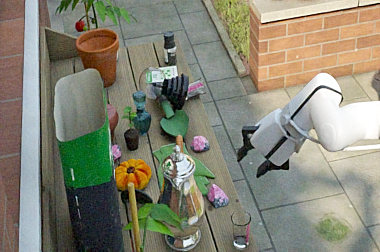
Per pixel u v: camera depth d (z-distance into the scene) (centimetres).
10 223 117.6
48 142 171.3
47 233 141.7
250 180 308.5
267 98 363.2
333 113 129.8
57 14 464.7
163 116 196.7
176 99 193.2
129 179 168.6
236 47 405.6
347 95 360.6
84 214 137.4
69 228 160.6
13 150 145.4
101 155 131.3
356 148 134.4
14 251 117.7
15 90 165.8
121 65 222.7
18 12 202.7
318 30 356.2
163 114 197.6
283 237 277.7
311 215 287.2
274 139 143.7
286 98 362.0
